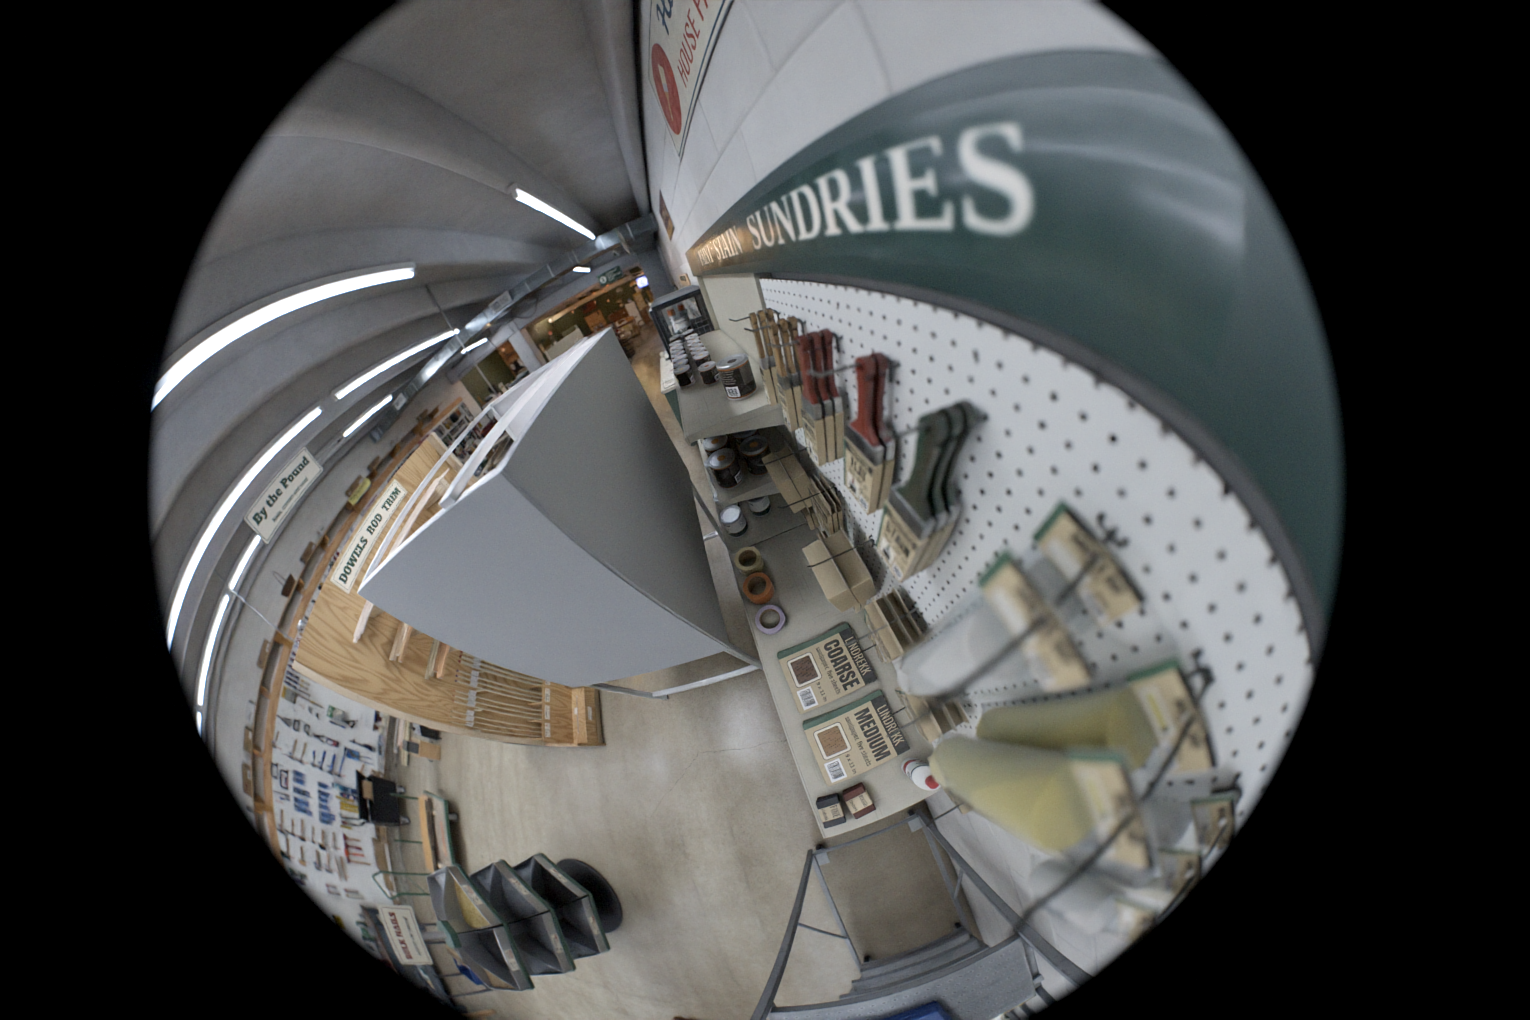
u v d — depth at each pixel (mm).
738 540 1326
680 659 922
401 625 701
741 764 1203
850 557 583
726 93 215
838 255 238
